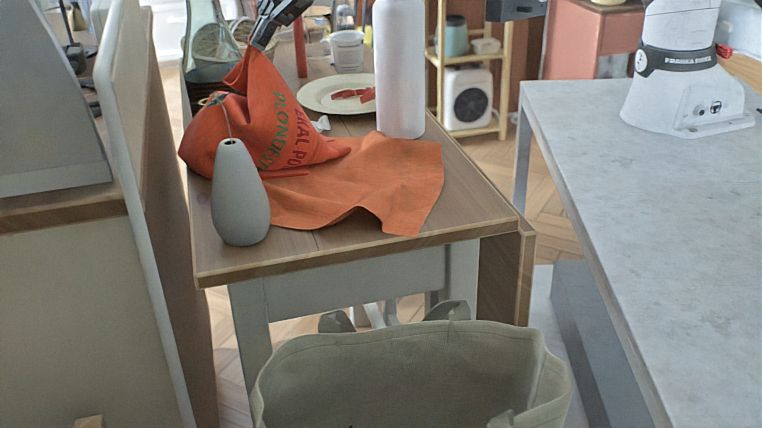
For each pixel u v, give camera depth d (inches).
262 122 34.32
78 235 27.43
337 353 28.43
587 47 91.54
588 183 40.35
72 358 30.20
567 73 97.74
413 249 31.68
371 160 37.03
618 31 89.17
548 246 81.91
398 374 30.18
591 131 46.58
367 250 31.00
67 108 25.27
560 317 55.71
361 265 33.78
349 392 30.30
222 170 29.26
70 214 26.41
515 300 35.26
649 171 41.36
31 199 26.51
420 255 34.45
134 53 33.98
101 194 26.66
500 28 108.24
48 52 24.16
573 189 39.79
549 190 93.57
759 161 41.98
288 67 52.25
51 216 26.24
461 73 102.44
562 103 51.02
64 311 28.95
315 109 43.01
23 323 28.71
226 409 61.41
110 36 27.28
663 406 25.67
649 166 41.92
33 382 30.28
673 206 37.77
